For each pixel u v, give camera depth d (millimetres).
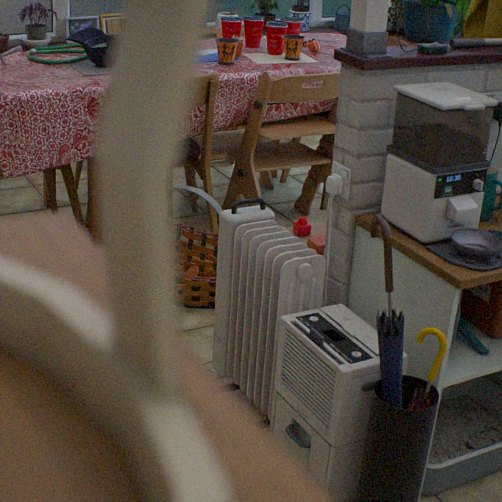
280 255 2468
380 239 2368
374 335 2319
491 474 2547
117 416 326
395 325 2077
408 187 2264
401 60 2298
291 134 3811
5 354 391
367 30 2262
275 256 2518
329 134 4046
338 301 2566
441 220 2232
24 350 386
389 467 2141
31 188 4634
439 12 5316
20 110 3420
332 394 2240
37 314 371
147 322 292
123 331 319
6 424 343
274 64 3980
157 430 285
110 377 326
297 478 317
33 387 367
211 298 3450
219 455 329
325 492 2328
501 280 2368
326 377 2248
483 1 2651
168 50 256
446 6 5241
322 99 3815
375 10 2248
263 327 2601
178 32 251
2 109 3400
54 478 314
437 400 2131
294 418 2431
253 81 3791
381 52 2301
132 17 280
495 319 2415
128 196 281
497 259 2175
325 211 4425
